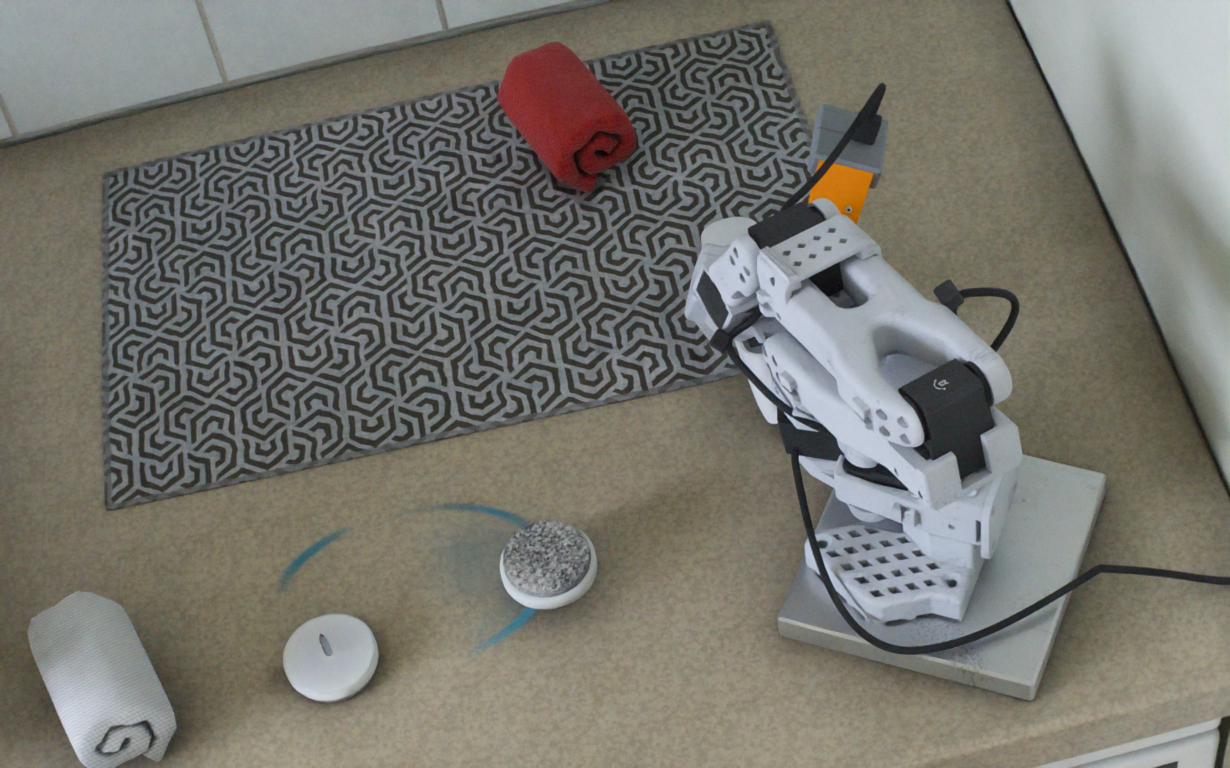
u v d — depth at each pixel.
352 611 1.142
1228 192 1.005
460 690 1.100
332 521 1.183
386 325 1.270
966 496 1.026
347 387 1.243
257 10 1.394
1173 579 1.079
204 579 1.169
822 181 1.083
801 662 1.082
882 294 0.975
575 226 1.301
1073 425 1.152
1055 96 1.321
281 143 1.389
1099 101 1.214
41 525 1.211
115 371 1.279
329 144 1.381
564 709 1.084
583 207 1.310
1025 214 1.257
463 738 1.081
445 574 1.149
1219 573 1.077
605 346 1.235
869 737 1.048
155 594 1.167
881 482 1.055
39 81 1.403
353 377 1.247
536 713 1.085
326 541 1.173
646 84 1.374
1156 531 1.100
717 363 1.215
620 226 1.295
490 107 1.381
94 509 1.213
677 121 1.347
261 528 1.187
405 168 1.355
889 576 1.066
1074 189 1.264
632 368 1.222
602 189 1.317
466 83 1.401
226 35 1.405
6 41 1.373
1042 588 1.068
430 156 1.359
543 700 1.089
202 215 1.355
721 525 1.144
